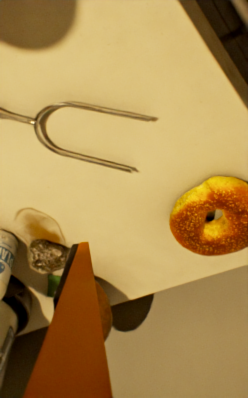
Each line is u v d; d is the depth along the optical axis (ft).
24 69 1.509
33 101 1.587
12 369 2.828
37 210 1.942
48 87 1.546
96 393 0.228
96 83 1.522
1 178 1.838
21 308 2.365
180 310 2.405
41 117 1.628
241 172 1.730
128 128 1.632
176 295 2.472
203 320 2.300
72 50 1.452
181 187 1.801
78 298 0.327
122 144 1.681
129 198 1.861
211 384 2.099
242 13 1.681
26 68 1.506
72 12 1.374
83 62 1.476
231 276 2.355
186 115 1.580
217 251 1.875
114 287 2.272
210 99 1.533
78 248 0.426
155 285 2.237
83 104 1.546
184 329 2.329
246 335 2.138
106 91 1.540
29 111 1.615
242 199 1.717
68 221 1.978
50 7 1.369
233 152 1.671
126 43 1.424
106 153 1.714
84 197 1.875
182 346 2.282
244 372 2.050
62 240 2.064
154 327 2.434
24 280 2.285
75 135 1.669
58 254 2.022
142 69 1.477
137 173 1.769
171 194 1.830
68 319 0.300
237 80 1.571
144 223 1.952
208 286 2.395
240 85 1.581
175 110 1.570
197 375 2.158
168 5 1.341
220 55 1.504
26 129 1.668
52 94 1.563
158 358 2.318
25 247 2.114
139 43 1.421
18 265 2.208
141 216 1.925
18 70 1.513
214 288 2.369
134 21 1.378
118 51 1.443
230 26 2.075
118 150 1.701
